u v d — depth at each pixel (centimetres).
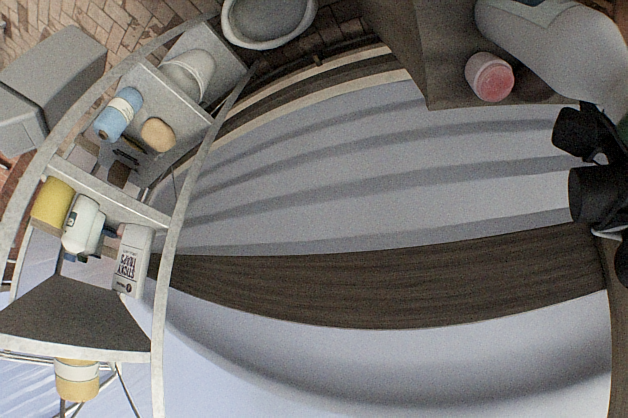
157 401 24.1
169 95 41.8
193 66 51.6
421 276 21.8
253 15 41.9
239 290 34.9
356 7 50.2
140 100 38.5
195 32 48.7
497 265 16.6
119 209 32.1
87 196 25.6
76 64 32.2
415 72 22.7
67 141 103.5
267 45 47.9
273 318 29.4
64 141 101.8
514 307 13.3
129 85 33.8
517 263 15.0
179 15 46.4
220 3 46.4
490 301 15.6
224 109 60.8
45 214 15.2
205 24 46.4
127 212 33.5
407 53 21.9
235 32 44.2
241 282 35.4
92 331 22.1
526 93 10.1
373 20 34.3
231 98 63.9
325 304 26.5
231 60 66.2
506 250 16.4
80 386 13.3
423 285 21.2
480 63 11.2
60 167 16.0
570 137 6.8
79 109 17.5
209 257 43.2
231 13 38.8
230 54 63.0
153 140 50.7
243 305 33.1
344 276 26.9
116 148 59.9
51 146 13.5
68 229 20.9
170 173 105.5
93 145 74.9
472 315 16.3
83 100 17.8
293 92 57.6
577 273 8.5
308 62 75.0
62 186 18.9
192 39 51.6
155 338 31.1
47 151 12.8
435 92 19.2
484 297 16.2
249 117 68.6
